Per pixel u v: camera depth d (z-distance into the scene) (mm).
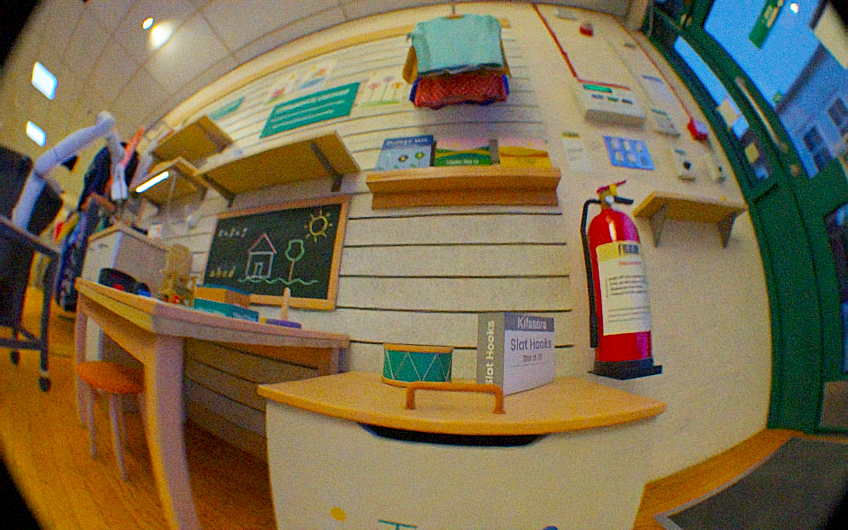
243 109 1305
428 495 265
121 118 1613
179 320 241
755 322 529
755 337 513
